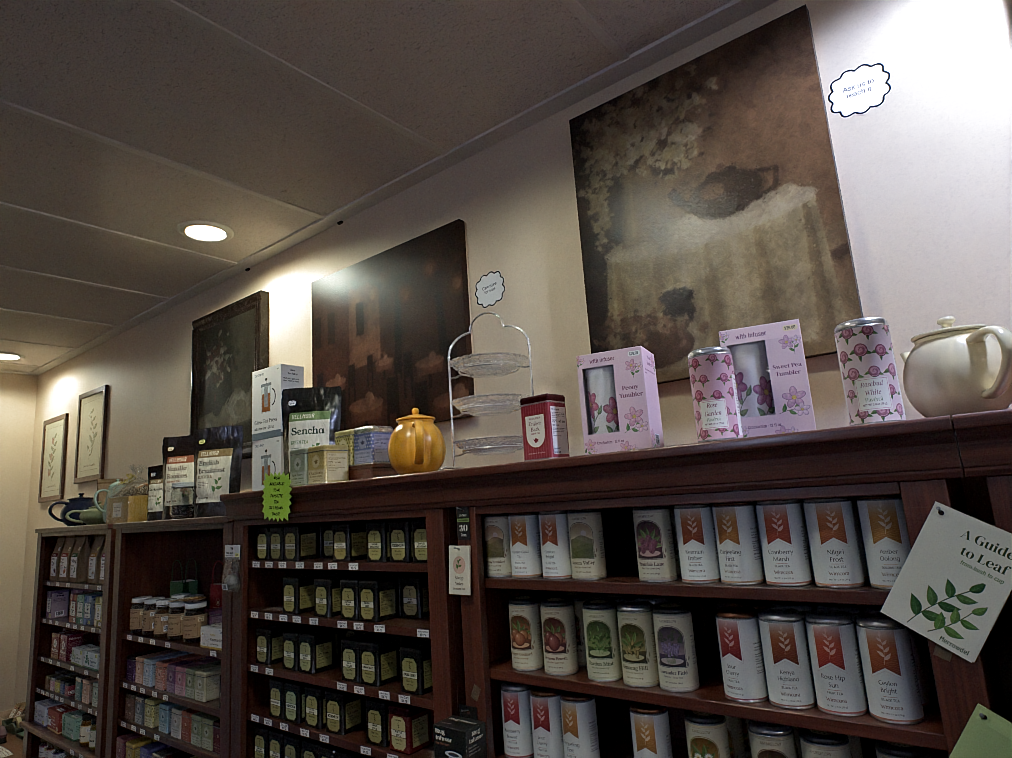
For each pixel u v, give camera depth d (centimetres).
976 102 114.1
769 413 107.8
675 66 152.9
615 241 153.7
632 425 117.1
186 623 217.7
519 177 180.2
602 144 159.1
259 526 200.4
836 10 130.9
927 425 83.9
